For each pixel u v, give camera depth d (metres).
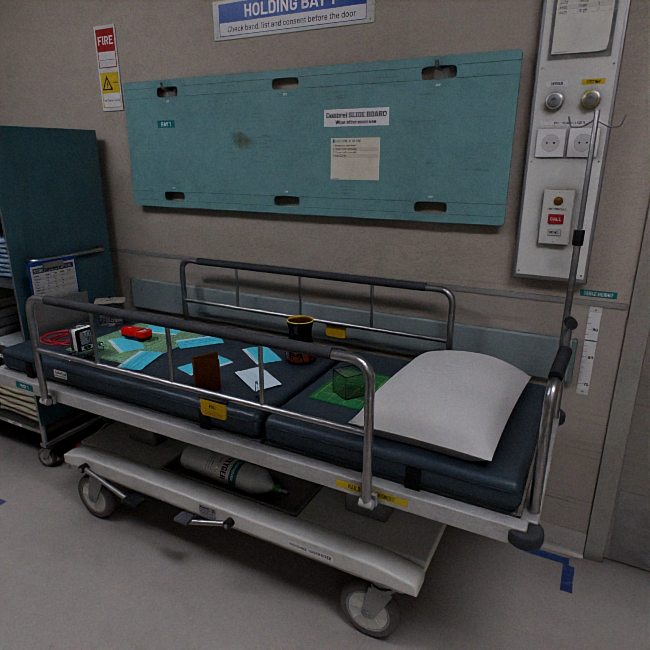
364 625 1.665
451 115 1.757
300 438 1.462
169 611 1.760
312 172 2.048
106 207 2.682
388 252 2.034
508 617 1.737
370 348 2.186
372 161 1.925
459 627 1.700
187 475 1.932
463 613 1.752
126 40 2.337
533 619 1.729
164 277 2.624
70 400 1.872
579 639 1.658
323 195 2.052
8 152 2.155
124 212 2.633
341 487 1.400
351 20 1.855
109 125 2.521
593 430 1.856
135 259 2.685
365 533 1.641
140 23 2.278
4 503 2.307
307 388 1.700
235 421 1.562
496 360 1.622
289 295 2.303
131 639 1.658
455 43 1.724
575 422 1.878
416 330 2.041
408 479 1.327
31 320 1.791
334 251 2.142
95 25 2.395
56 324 2.291
